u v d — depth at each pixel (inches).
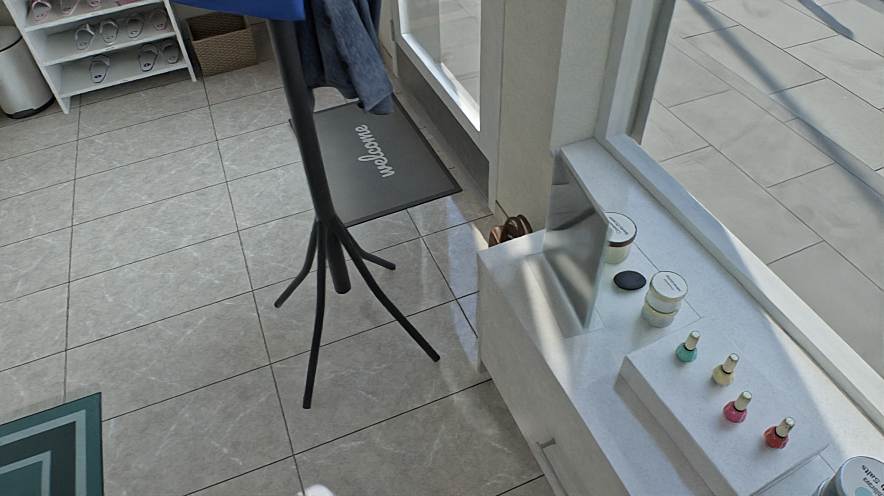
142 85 113.38
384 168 91.92
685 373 40.43
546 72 57.87
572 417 43.25
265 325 71.90
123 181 92.60
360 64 47.58
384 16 106.89
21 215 87.86
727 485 35.08
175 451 60.74
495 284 50.18
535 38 57.80
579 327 46.33
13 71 101.42
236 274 77.89
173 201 88.70
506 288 49.35
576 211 42.59
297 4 35.04
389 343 69.49
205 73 113.62
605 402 41.72
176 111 106.22
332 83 48.60
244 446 60.99
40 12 98.61
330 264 60.50
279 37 42.33
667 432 39.64
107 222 85.97
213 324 72.24
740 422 37.13
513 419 62.19
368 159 93.65
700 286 48.72
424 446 60.44
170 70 110.29
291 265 78.69
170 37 117.54
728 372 38.65
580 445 43.41
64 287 77.27
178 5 114.70
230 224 84.68
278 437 61.61
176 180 92.21
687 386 39.72
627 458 38.78
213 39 109.63
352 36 45.78
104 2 100.69
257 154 96.08
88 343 70.74
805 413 40.36
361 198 87.21
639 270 50.19
